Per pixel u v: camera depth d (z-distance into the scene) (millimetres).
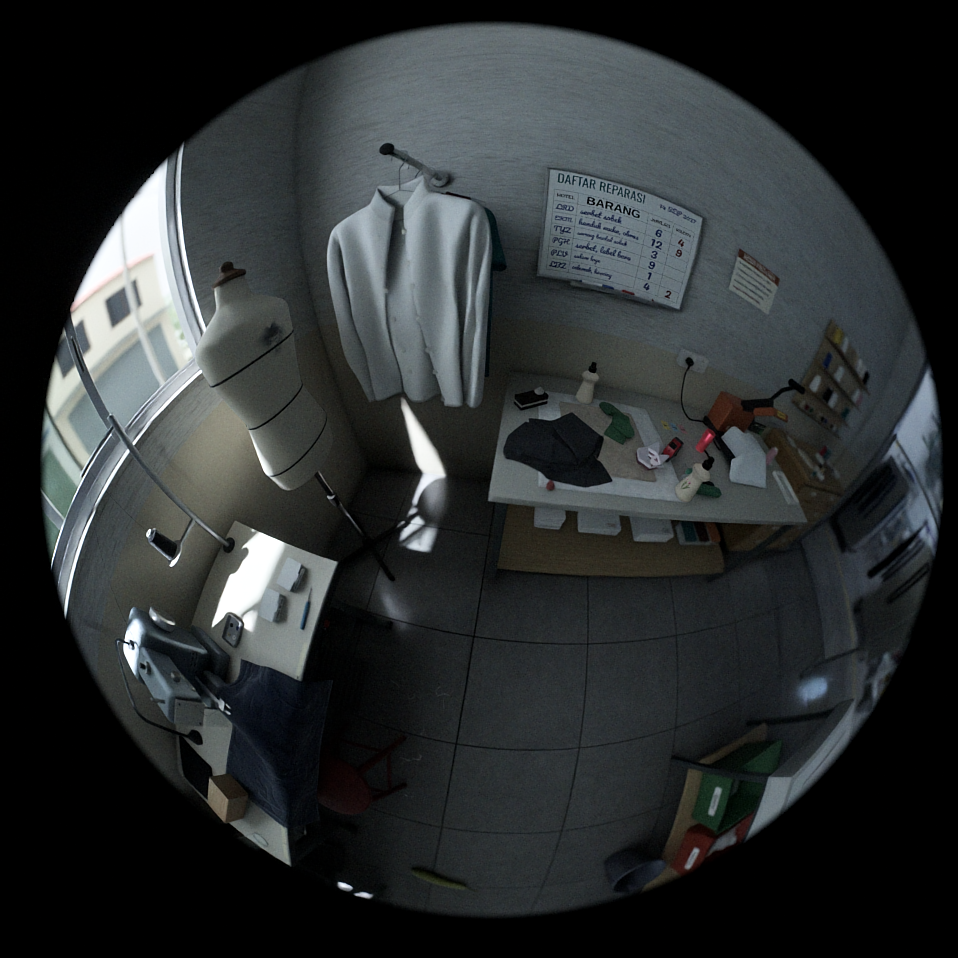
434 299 588
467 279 544
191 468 456
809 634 688
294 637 438
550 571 1186
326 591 540
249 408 463
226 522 623
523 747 718
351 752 594
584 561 1221
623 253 629
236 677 299
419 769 599
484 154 411
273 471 601
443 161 434
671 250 556
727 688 725
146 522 257
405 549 1412
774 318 557
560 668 1002
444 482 1752
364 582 1253
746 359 778
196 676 188
